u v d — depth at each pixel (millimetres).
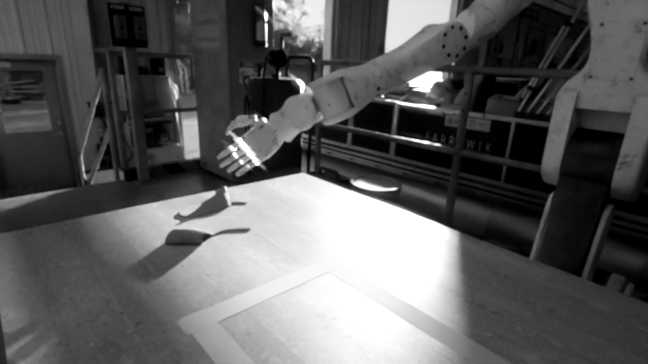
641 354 490
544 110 3161
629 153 823
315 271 649
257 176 2805
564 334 521
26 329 487
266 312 539
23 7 4976
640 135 803
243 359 453
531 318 551
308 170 2985
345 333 504
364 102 808
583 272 907
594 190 889
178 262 659
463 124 2182
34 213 2577
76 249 687
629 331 532
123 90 5507
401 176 4435
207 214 863
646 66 788
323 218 869
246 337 489
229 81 2985
